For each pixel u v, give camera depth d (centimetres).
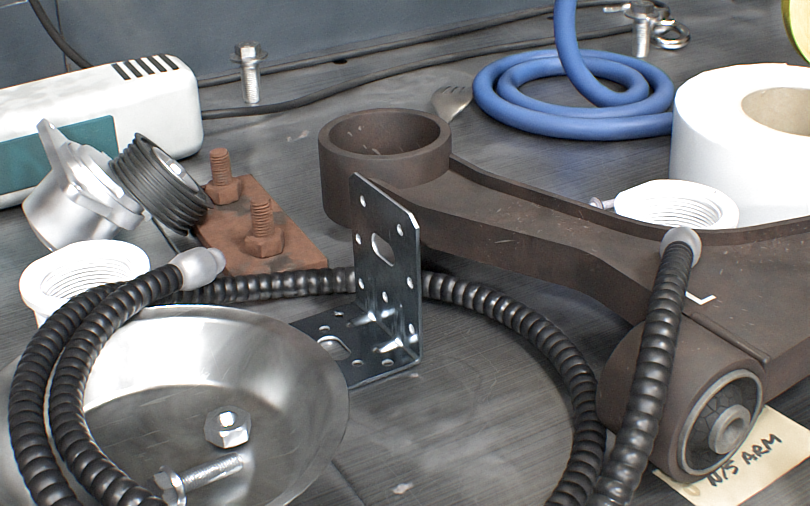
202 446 40.7
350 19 86.6
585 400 42.1
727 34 86.7
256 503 37.7
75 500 31.9
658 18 85.0
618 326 48.9
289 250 55.1
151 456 40.2
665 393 35.4
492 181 54.1
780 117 62.1
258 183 62.4
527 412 43.6
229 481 38.8
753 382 38.0
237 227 57.6
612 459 34.3
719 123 56.4
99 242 51.8
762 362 38.4
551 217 51.3
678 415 36.3
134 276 48.7
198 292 49.1
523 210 52.1
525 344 48.0
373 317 49.8
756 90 60.7
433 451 41.7
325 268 52.2
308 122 72.5
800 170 51.6
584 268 47.2
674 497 38.5
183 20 79.6
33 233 59.8
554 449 41.4
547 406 43.9
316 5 84.6
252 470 39.4
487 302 49.3
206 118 69.4
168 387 44.2
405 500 39.3
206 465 38.0
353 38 87.5
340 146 59.2
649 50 83.3
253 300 51.2
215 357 44.2
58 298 51.2
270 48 84.2
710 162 55.2
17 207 63.0
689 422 36.4
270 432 41.4
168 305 48.4
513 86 73.0
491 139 68.6
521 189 53.0
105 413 42.7
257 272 53.3
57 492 31.8
